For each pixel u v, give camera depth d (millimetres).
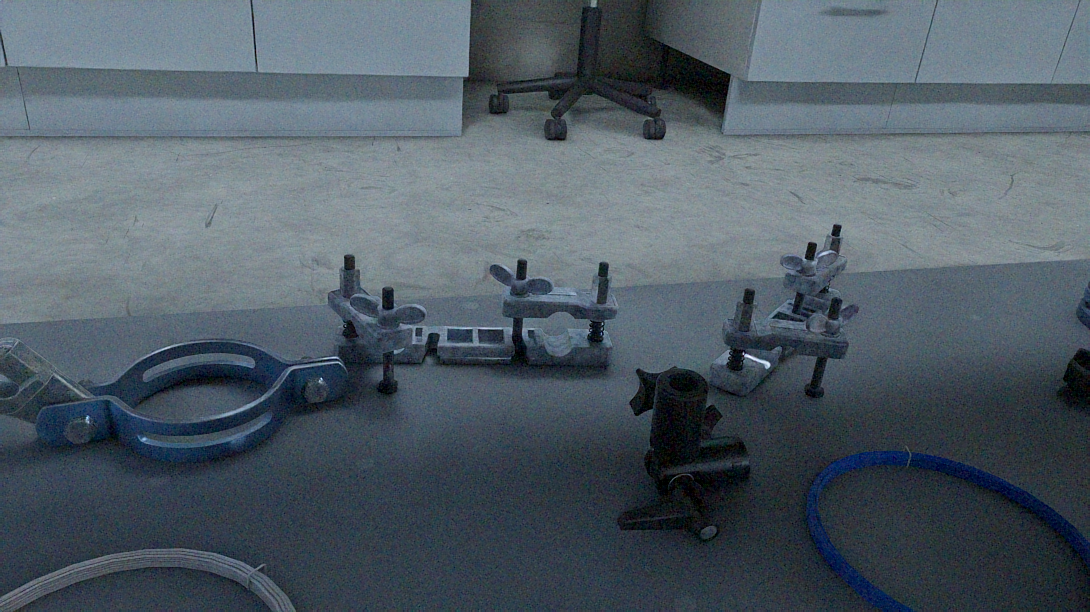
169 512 478
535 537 482
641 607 442
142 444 515
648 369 661
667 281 1349
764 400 633
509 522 492
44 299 1140
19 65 1633
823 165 2019
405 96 1930
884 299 814
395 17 1786
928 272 884
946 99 2364
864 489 546
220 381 600
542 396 614
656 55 2694
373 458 535
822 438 594
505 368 645
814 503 523
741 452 522
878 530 511
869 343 730
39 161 1618
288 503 492
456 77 1944
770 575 470
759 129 2235
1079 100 2500
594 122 2220
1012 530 522
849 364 693
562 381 635
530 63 2589
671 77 2743
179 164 1667
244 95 1832
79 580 429
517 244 1438
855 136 2297
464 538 477
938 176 2007
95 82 1740
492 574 454
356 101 1904
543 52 2585
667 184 1797
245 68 1747
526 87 2187
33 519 466
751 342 617
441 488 514
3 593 420
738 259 1454
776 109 2223
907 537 508
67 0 1608
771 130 2245
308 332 672
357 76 1881
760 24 2032
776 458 569
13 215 1381
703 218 1625
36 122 1742
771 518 513
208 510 482
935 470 570
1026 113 2466
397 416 578
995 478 556
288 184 1615
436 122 1978
